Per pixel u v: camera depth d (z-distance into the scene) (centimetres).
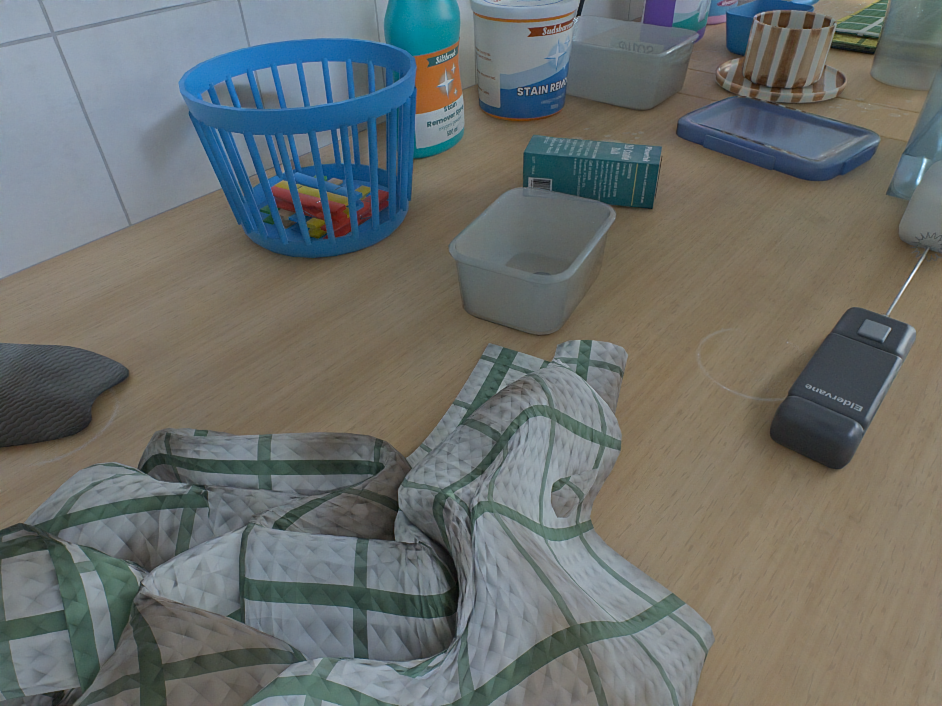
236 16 54.9
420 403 37.8
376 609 20.3
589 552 28.7
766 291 45.4
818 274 46.8
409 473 24.4
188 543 25.4
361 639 20.3
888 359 35.7
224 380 39.8
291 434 27.6
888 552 29.5
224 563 22.2
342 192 52.6
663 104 73.9
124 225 54.8
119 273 49.5
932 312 43.1
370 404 37.8
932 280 45.9
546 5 63.7
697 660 24.3
